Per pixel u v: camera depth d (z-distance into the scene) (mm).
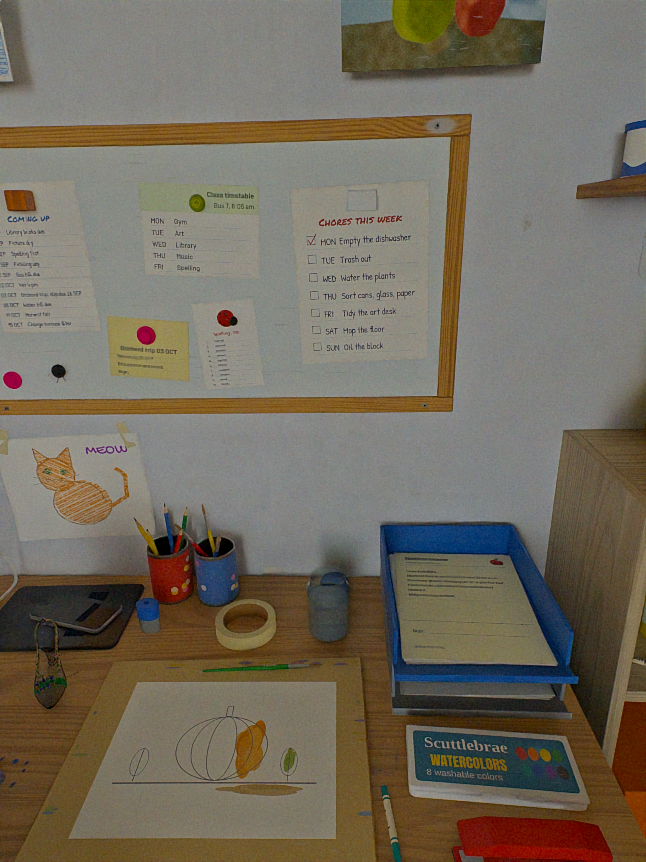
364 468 1051
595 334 948
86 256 927
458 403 1000
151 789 702
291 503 1083
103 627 984
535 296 931
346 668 883
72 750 759
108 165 879
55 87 856
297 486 1070
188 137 853
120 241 917
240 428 1034
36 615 1013
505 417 1005
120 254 924
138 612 970
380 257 908
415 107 845
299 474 1061
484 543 1073
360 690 841
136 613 1035
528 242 903
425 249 901
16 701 852
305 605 1044
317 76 836
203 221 900
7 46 841
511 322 947
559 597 1033
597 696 881
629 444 934
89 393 1010
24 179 892
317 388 989
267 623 964
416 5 756
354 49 776
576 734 775
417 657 817
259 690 844
